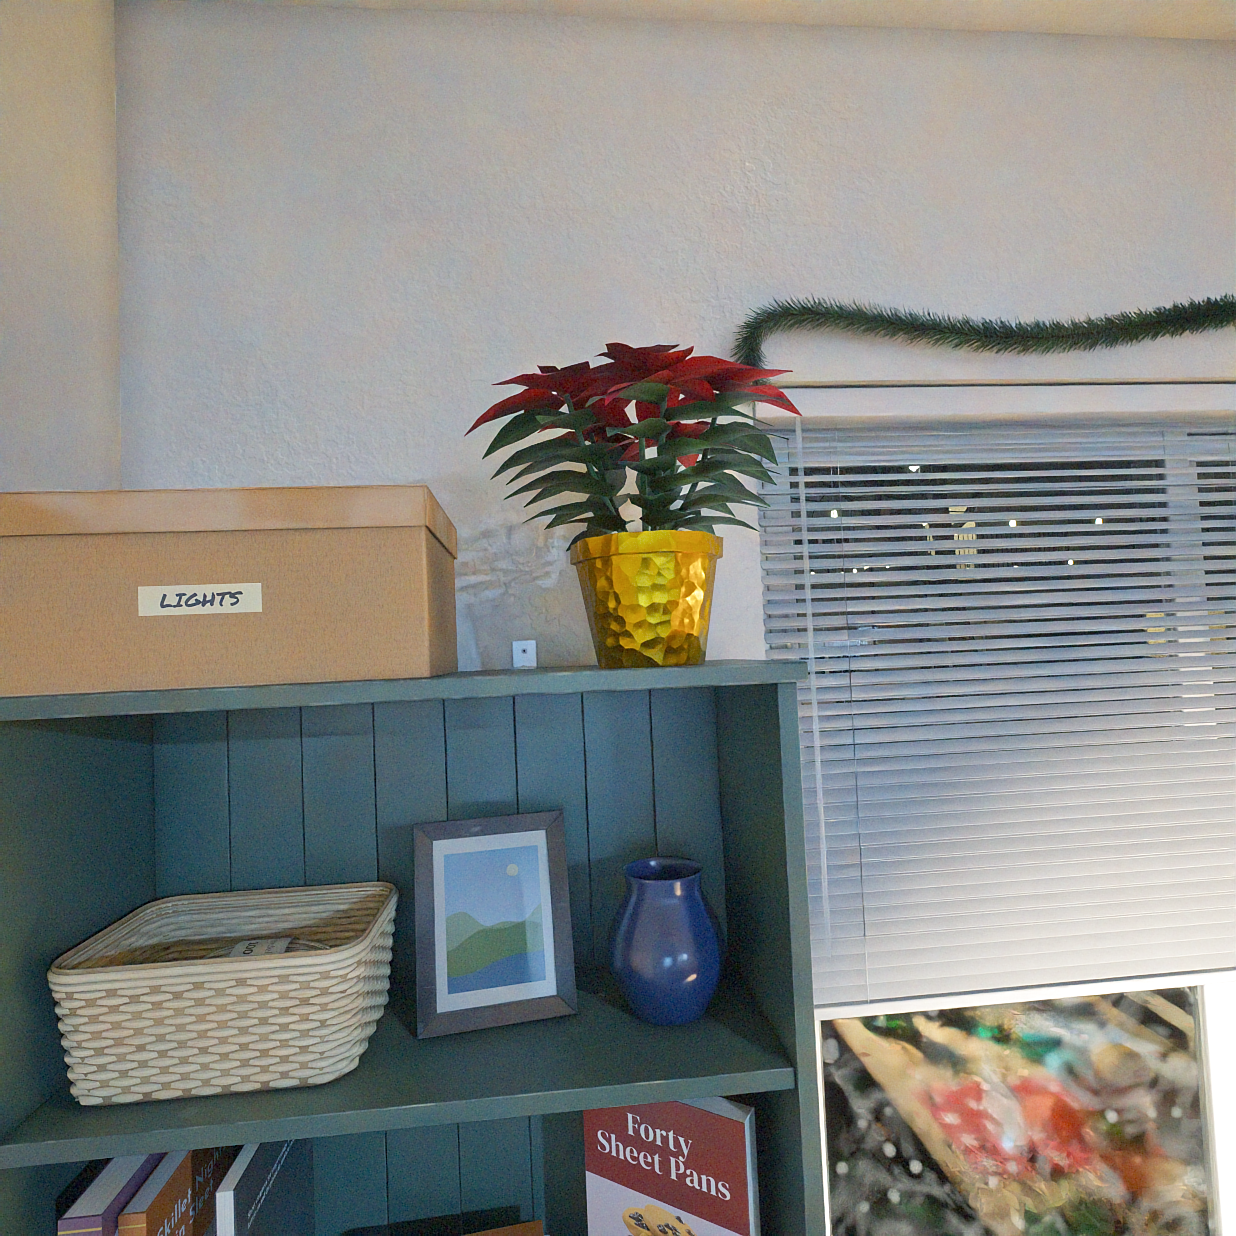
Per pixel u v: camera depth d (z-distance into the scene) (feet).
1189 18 3.258
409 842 2.814
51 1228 2.116
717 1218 2.279
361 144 3.001
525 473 2.575
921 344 3.183
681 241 3.106
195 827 2.746
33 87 2.440
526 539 2.989
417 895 2.461
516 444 3.003
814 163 3.176
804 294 3.145
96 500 1.960
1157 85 3.344
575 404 2.344
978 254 3.226
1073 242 3.270
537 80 3.081
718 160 3.137
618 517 2.225
